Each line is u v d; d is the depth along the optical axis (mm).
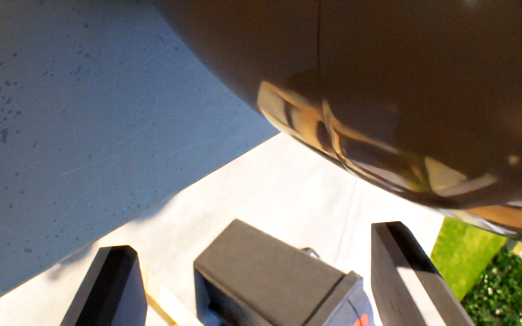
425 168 93
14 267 165
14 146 147
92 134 166
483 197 92
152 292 1411
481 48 71
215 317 2051
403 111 85
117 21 155
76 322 111
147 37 166
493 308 7531
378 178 109
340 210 2574
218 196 1707
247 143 234
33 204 160
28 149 150
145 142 185
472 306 7592
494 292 7763
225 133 219
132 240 1472
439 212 111
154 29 167
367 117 91
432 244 4553
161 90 180
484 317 7461
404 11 74
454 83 76
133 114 175
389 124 89
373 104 88
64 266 1315
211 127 210
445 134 84
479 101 76
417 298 110
